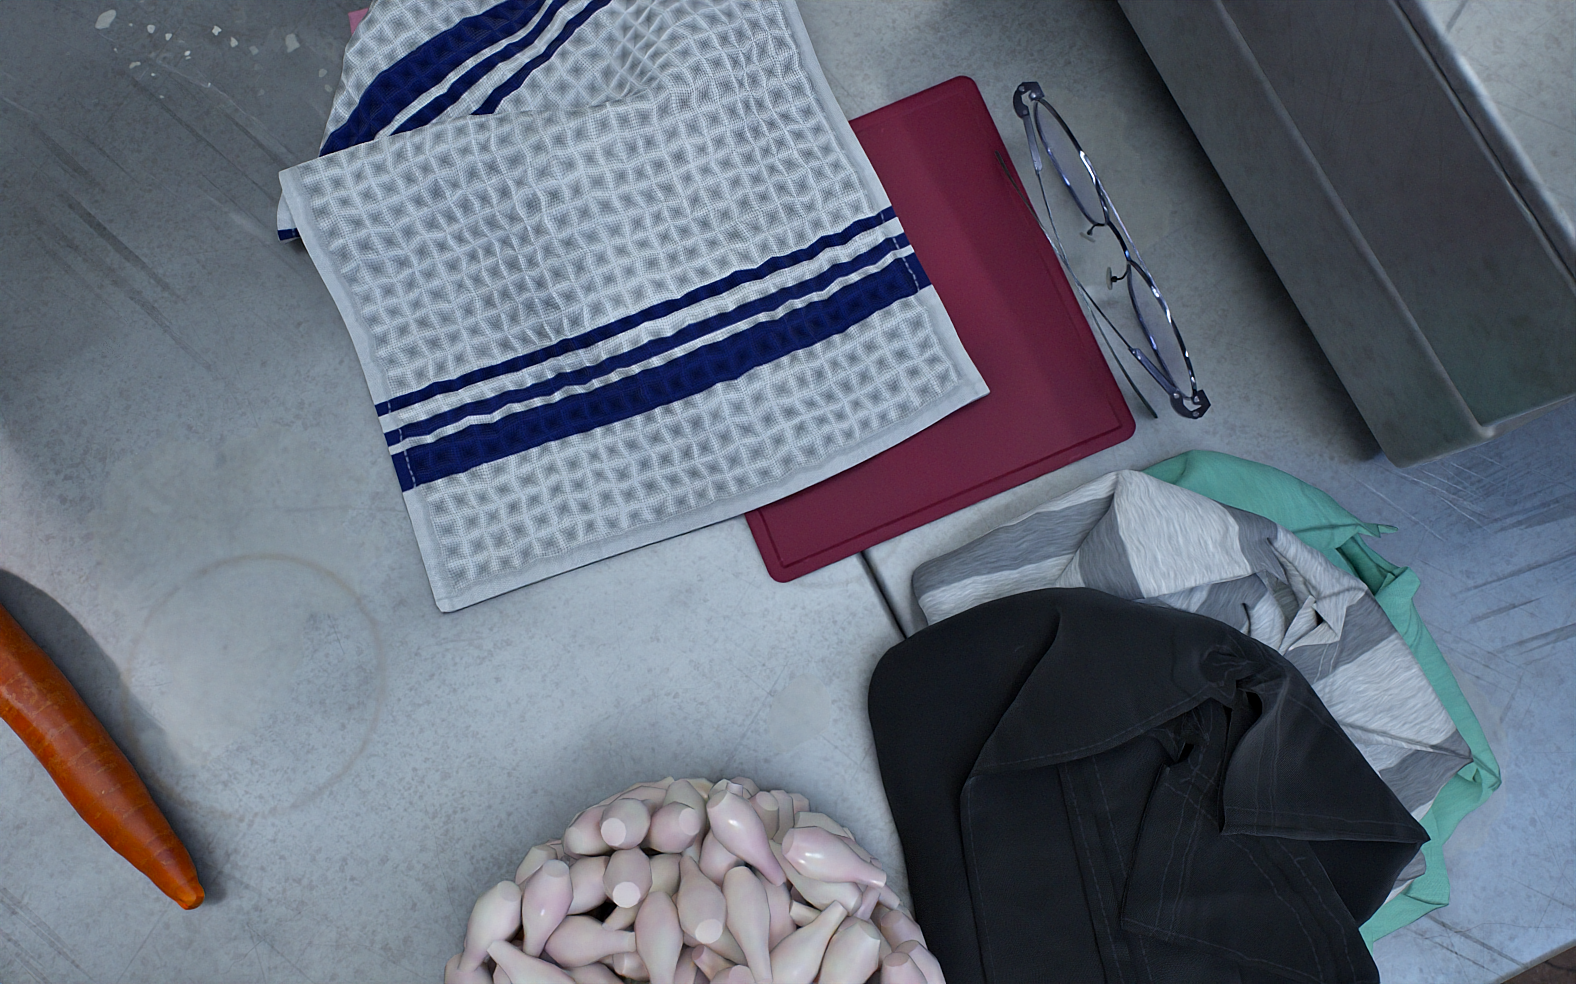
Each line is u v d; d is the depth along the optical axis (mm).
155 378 458
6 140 474
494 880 426
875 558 446
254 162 473
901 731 414
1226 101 428
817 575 444
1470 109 327
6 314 462
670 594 443
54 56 480
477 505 446
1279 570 402
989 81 478
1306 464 451
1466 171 338
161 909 425
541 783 432
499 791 431
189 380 458
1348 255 402
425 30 462
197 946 423
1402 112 350
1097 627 388
